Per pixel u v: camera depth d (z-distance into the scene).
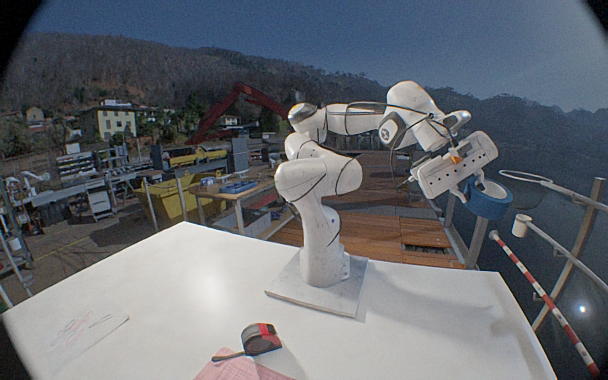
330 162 0.529
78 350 0.270
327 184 0.519
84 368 0.237
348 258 0.729
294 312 0.520
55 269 1.430
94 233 2.481
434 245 2.192
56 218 2.504
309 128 0.744
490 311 0.425
